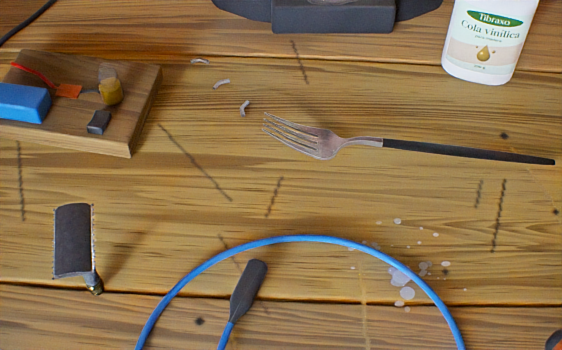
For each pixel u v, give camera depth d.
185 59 0.518
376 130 0.478
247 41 0.532
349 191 0.445
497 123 0.486
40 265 0.404
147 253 0.412
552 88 0.511
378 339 0.382
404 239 0.424
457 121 0.486
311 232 0.425
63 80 0.480
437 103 0.496
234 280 0.403
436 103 0.496
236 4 0.542
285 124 0.462
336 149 0.460
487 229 0.430
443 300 0.399
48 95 0.456
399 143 0.457
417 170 0.457
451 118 0.488
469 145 0.472
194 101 0.491
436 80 0.511
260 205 0.437
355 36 0.539
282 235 0.423
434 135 0.477
